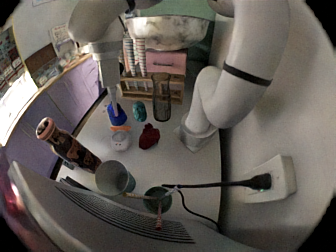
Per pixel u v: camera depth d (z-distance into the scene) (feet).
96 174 0.740
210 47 2.706
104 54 0.559
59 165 3.413
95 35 0.372
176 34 1.377
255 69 0.273
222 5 0.279
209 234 0.351
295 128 0.325
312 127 0.192
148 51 2.009
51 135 0.516
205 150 1.279
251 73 0.291
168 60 2.050
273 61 0.223
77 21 0.260
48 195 0.222
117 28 0.474
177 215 0.831
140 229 0.355
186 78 2.370
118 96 2.002
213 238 0.290
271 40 0.170
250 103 0.394
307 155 0.201
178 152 1.280
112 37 0.493
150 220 0.559
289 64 0.329
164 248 0.207
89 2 0.204
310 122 0.209
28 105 1.826
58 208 0.193
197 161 1.197
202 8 1.818
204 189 0.986
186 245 0.238
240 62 0.289
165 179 1.081
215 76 0.633
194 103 0.947
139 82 2.294
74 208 0.280
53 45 2.908
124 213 0.556
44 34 2.084
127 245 0.183
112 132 1.476
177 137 1.412
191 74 2.507
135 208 0.878
